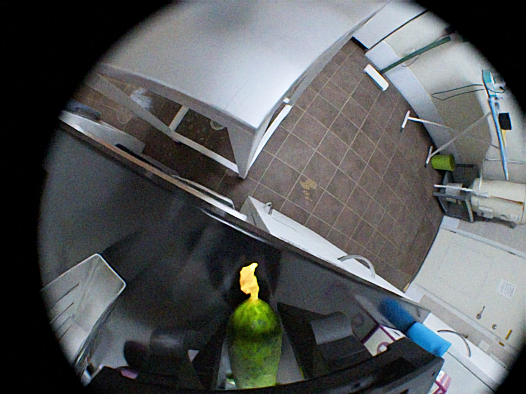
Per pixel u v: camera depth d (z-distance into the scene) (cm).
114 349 10.4
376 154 114.6
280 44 8.4
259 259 13.1
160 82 6.9
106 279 8.9
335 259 29.0
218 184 89.9
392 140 115.9
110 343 10.1
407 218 143.9
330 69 85.7
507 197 70.0
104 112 48.2
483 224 115.8
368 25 56.5
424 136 126.4
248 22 6.8
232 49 7.6
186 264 11.4
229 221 11.8
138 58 5.1
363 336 21.5
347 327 7.0
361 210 123.5
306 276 14.9
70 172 5.7
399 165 124.4
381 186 123.7
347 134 103.7
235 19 6.4
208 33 6.4
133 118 59.7
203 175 85.8
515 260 69.3
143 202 9.2
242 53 8.0
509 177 74.0
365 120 104.3
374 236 134.9
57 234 5.9
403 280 171.0
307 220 112.4
